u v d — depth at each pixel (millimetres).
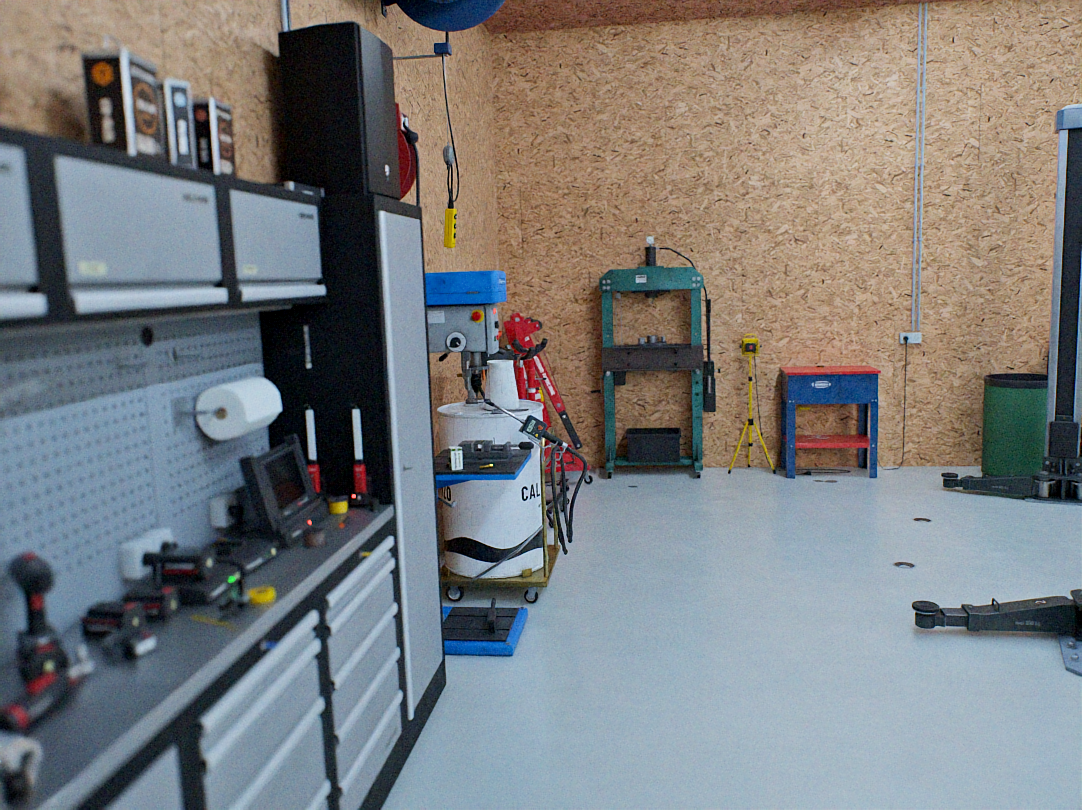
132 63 1997
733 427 7675
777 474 7399
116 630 1945
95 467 2131
